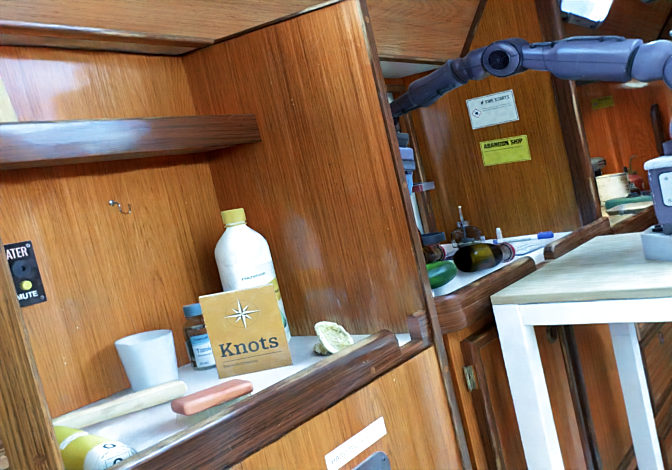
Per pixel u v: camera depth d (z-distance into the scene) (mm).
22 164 872
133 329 1024
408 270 1025
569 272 1146
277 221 1136
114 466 592
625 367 1492
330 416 813
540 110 1755
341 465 815
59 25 907
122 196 1041
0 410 476
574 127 1712
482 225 1895
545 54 1219
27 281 896
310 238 1107
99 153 878
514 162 1815
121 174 1045
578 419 1381
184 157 1147
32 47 958
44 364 910
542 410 1061
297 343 1110
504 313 1057
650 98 2916
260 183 1139
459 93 1857
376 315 1070
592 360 1504
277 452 736
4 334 484
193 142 1005
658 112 2886
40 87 959
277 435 740
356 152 1033
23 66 944
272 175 1123
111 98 1049
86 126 869
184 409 774
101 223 1006
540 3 1697
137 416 858
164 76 1137
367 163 1027
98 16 946
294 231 1121
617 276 1048
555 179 1768
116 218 1027
